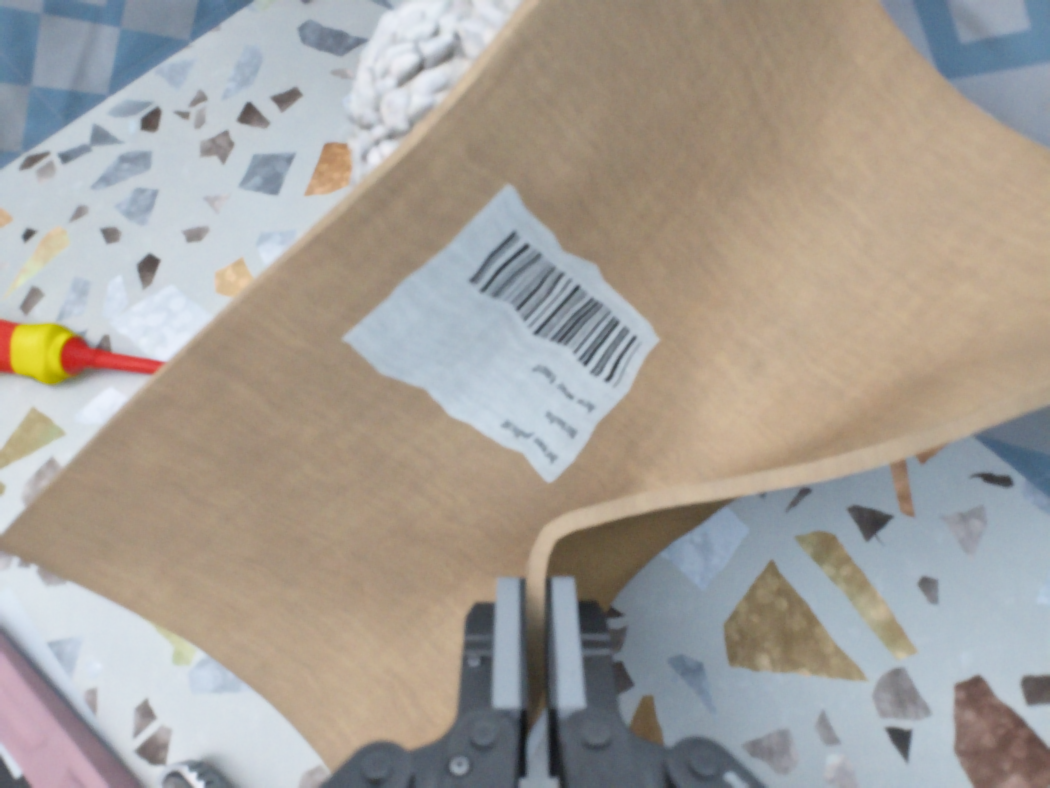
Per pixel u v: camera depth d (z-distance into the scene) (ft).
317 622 0.809
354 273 0.539
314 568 0.768
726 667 1.060
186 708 1.101
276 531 0.730
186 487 0.684
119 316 1.359
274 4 1.615
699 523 0.709
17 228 1.451
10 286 1.403
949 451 1.145
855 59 0.688
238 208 1.425
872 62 0.692
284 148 1.469
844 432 0.644
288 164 1.454
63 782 1.022
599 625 0.559
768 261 0.730
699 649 1.072
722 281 0.723
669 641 1.079
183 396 0.604
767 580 1.098
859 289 0.723
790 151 0.699
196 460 0.660
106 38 1.473
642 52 0.550
